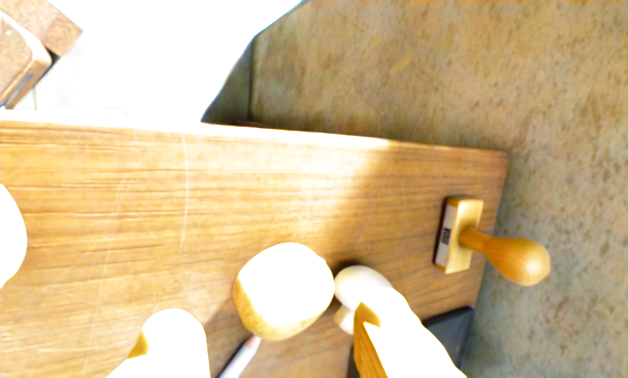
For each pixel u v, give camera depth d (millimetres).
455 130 327
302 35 660
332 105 554
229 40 966
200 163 145
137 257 141
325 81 574
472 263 281
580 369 228
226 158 151
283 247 157
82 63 805
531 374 260
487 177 260
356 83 487
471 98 309
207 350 171
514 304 274
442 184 233
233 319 174
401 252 229
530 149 260
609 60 211
